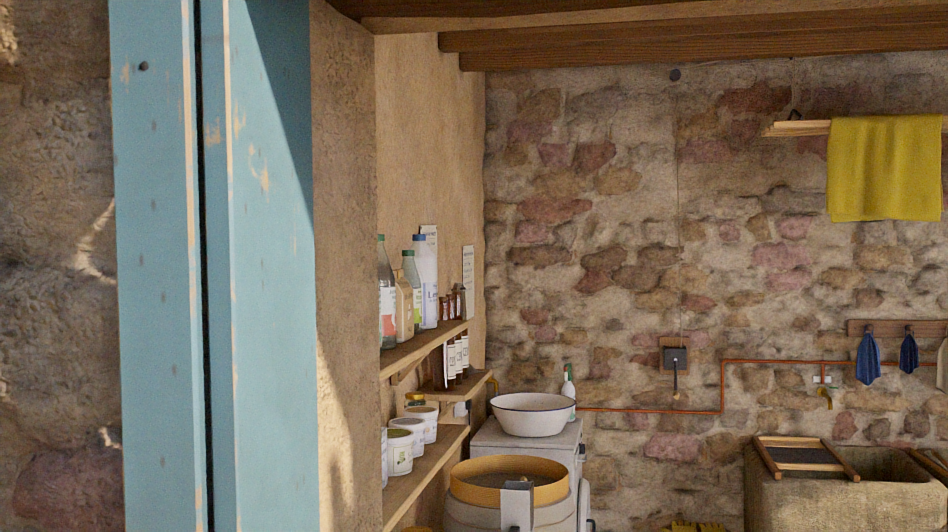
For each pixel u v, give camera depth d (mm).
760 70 3910
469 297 3709
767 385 3965
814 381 3899
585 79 4053
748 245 3957
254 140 565
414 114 2862
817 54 3293
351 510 834
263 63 579
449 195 3393
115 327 570
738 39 3300
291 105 626
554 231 4115
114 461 573
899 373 3852
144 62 525
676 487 4058
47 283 589
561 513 2823
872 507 3294
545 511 2777
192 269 529
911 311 3821
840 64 3820
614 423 4104
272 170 593
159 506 540
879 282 3849
